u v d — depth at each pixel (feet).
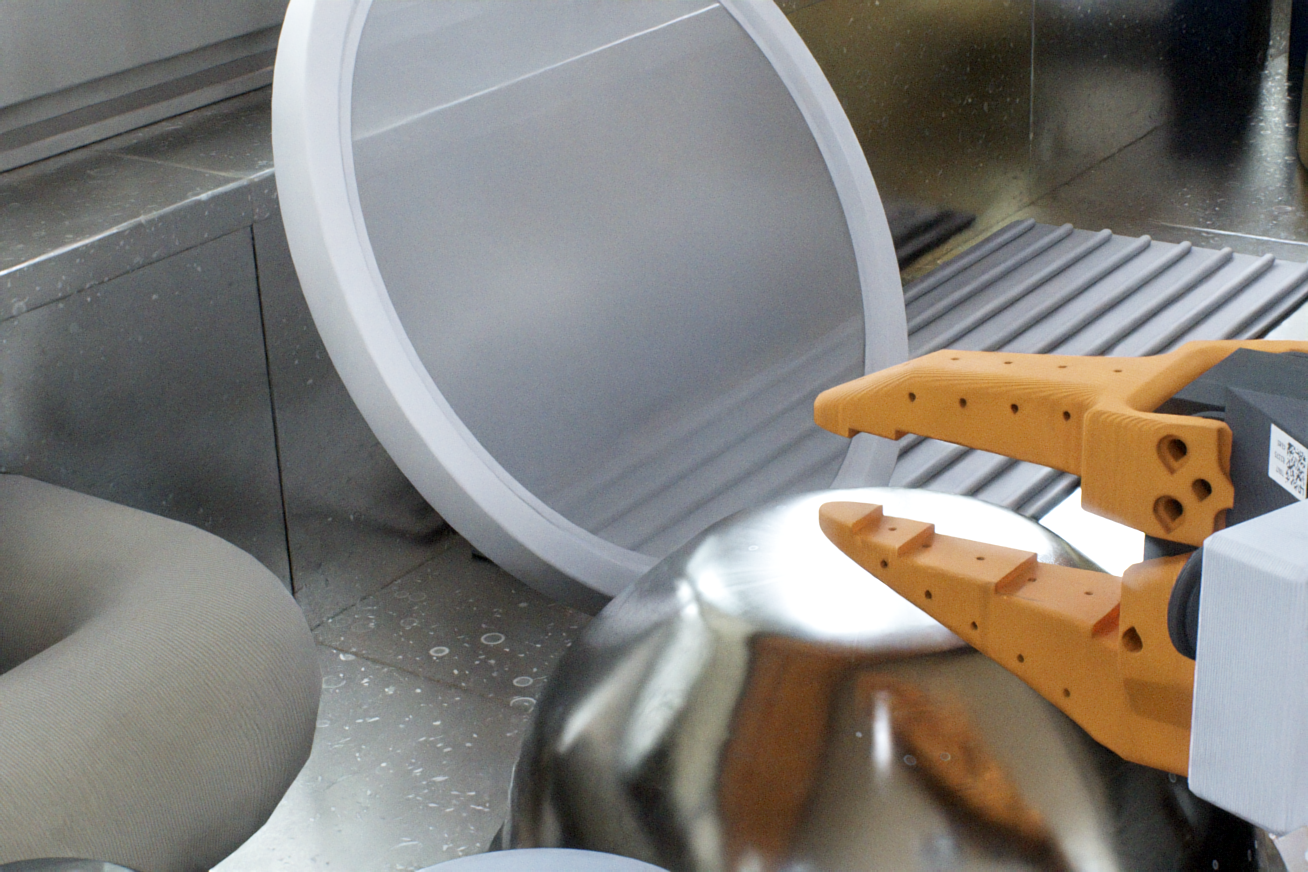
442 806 1.894
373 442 2.214
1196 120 3.647
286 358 2.093
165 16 2.199
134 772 1.497
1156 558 1.239
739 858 1.507
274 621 1.643
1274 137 3.543
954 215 3.112
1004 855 1.490
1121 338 2.767
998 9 3.106
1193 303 2.866
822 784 1.507
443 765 1.953
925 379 1.322
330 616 2.209
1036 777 1.513
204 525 2.047
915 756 1.508
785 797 1.509
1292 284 2.886
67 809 1.457
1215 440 1.172
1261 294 2.885
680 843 1.528
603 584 1.955
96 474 1.931
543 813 1.629
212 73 2.286
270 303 2.063
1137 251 3.038
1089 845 1.509
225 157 2.073
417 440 1.869
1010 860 1.490
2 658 1.701
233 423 2.053
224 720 1.555
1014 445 1.296
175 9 2.207
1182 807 1.559
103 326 1.907
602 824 1.572
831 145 2.382
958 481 2.411
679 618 1.622
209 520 2.051
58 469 1.896
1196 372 1.292
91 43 2.131
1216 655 0.949
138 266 1.921
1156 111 3.603
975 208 3.159
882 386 1.342
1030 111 3.247
